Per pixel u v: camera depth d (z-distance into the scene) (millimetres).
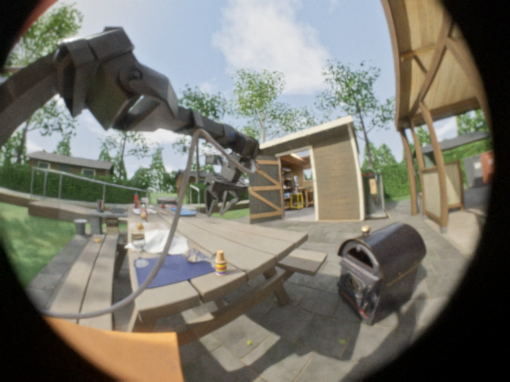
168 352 80
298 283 1033
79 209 2383
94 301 246
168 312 174
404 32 685
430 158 1382
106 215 1884
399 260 392
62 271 522
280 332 498
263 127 8050
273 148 4763
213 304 813
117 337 71
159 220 962
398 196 3692
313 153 3698
